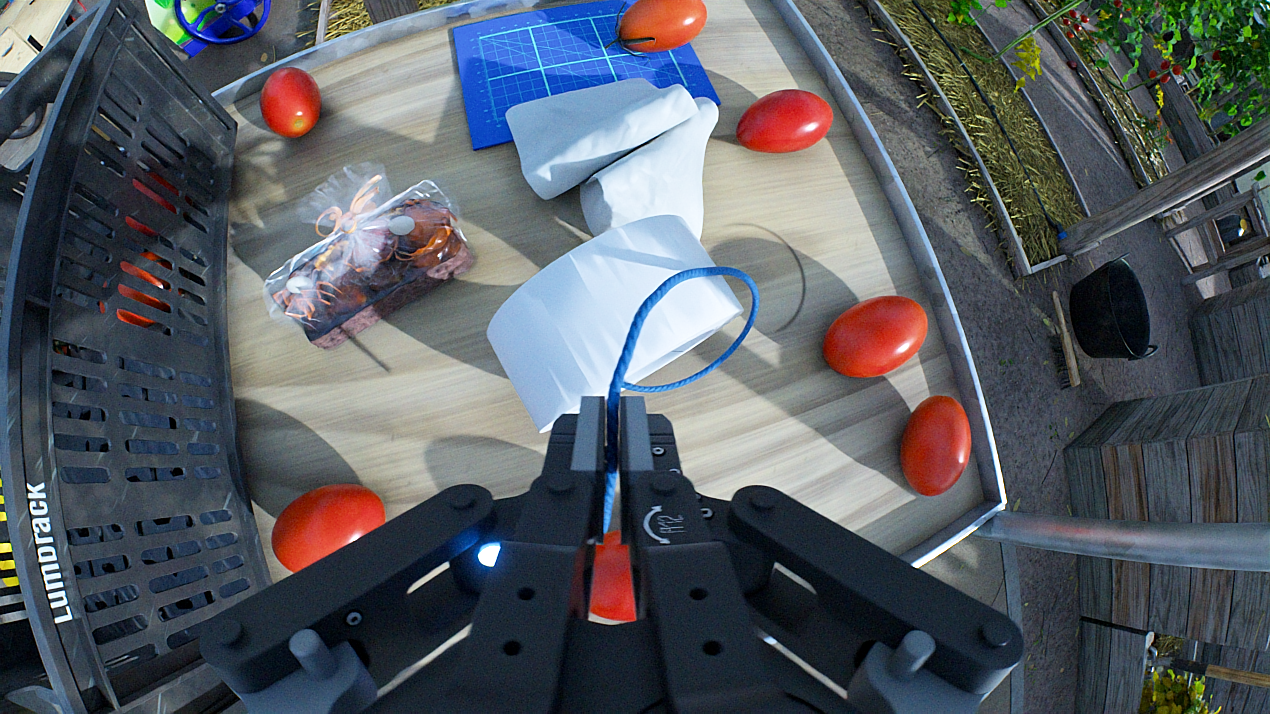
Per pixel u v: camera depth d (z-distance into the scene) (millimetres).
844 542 69
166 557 194
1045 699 775
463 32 306
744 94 316
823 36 1159
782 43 335
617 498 248
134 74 150
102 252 230
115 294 145
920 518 259
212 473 212
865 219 302
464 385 254
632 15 282
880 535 255
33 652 107
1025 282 1046
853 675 60
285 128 249
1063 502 914
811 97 272
